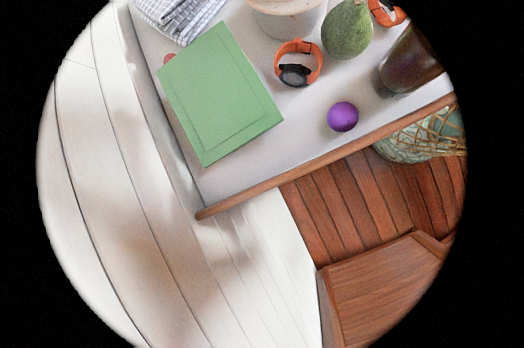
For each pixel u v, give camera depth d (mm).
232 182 320
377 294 660
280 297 454
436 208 952
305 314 565
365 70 263
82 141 175
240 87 234
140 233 196
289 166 296
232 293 292
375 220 1044
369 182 1046
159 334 155
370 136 226
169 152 313
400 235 1009
